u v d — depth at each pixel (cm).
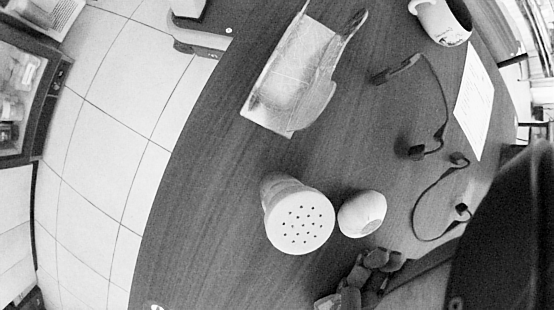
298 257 21.0
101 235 81.9
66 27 60.0
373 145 21.4
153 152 85.2
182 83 84.9
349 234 18.4
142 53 79.1
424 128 22.9
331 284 22.4
